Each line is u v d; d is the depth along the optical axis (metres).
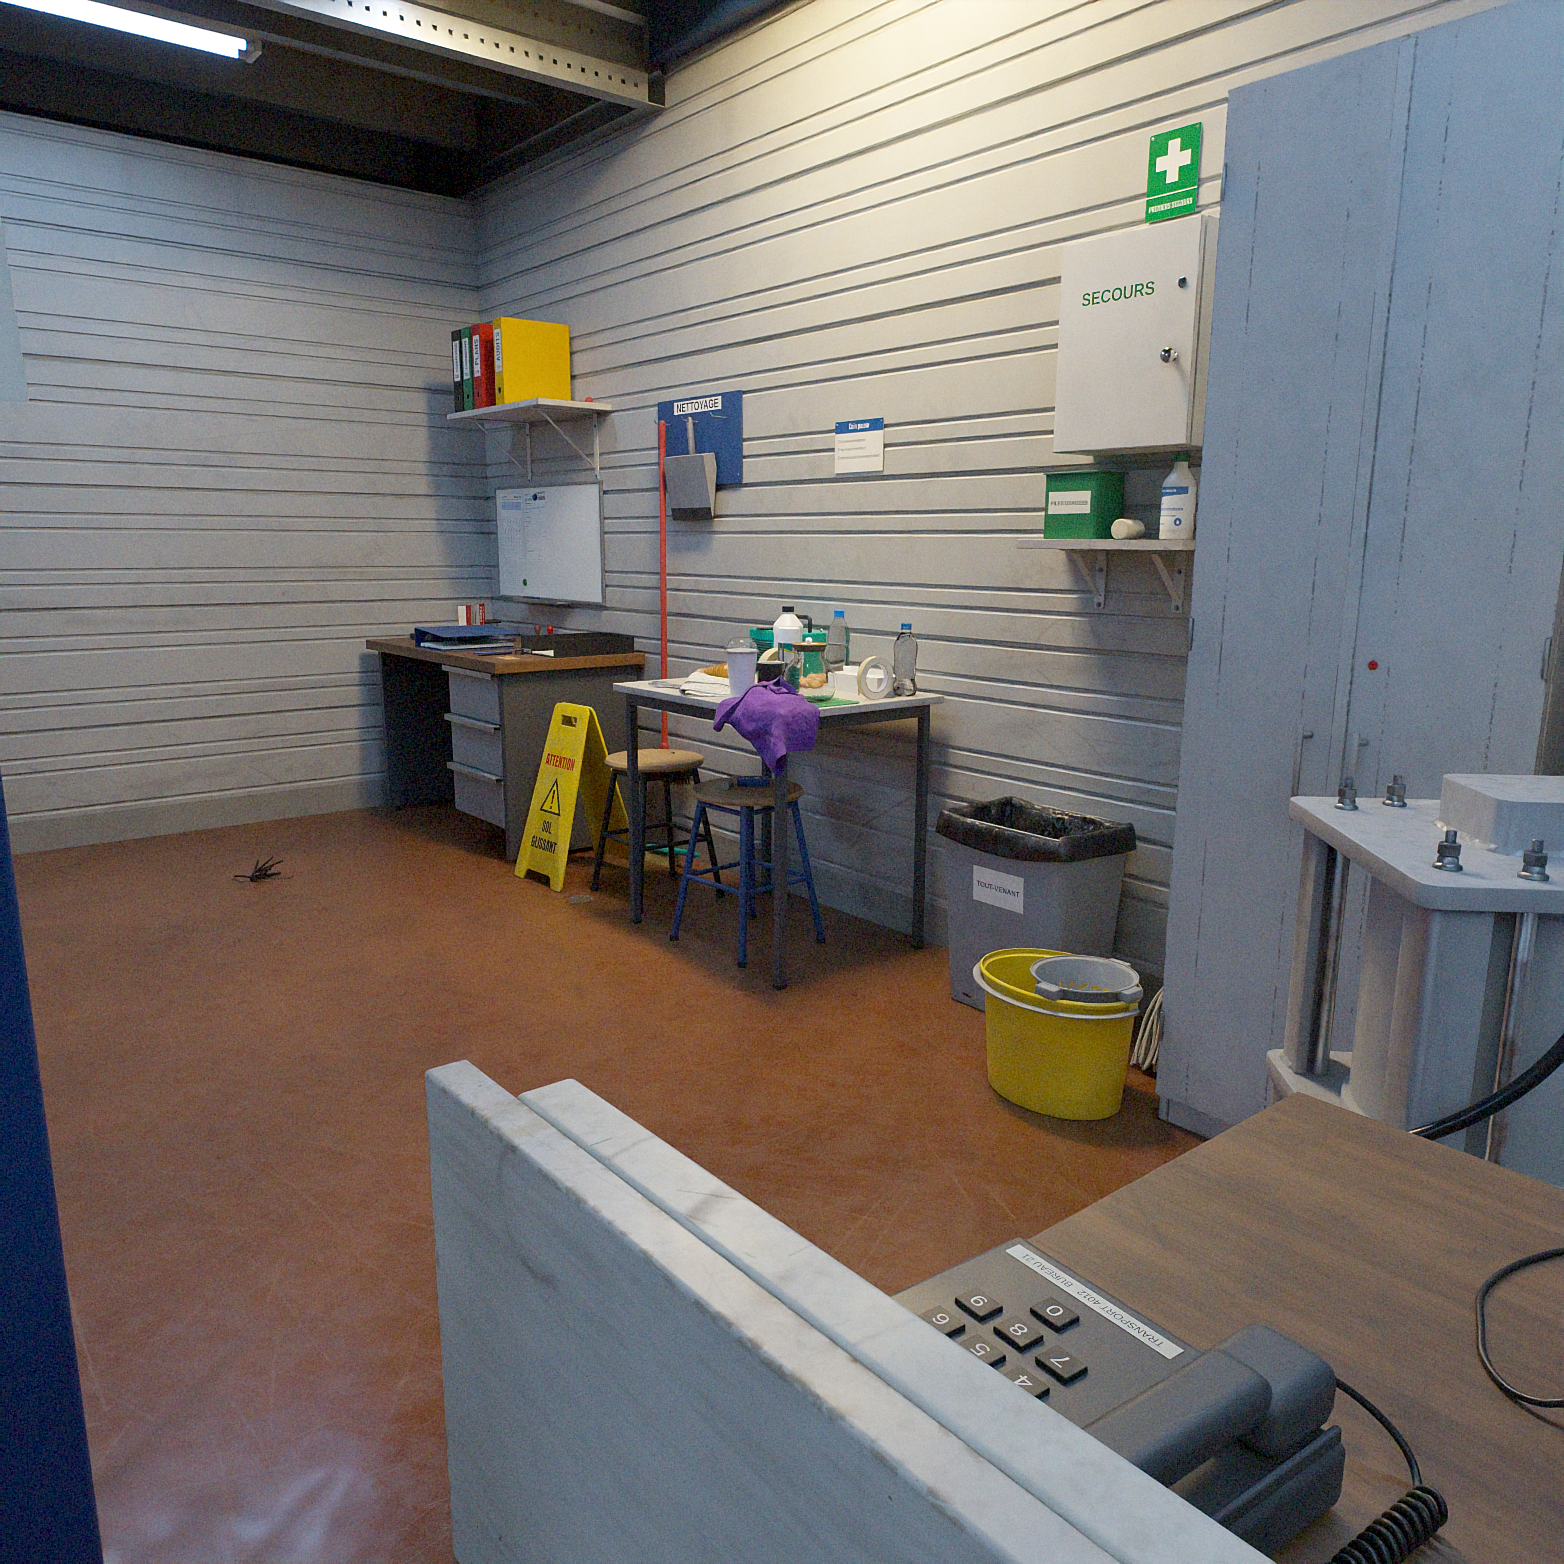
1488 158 1.791
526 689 4.320
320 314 4.882
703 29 3.761
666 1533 0.353
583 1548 0.400
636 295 4.347
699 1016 3.014
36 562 4.400
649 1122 2.462
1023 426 3.080
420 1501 1.488
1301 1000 1.553
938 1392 0.288
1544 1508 0.534
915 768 3.539
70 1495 1.113
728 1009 3.060
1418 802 1.545
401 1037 2.875
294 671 5.043
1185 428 2.562
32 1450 1.086
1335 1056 1.626
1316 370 2.028
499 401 4.622
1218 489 2.193
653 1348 0.345
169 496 4.641
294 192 4.748
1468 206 1.820
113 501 4.524
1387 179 1.900
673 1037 2.885
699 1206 0.367
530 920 3.766
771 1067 2.724
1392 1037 1.270
